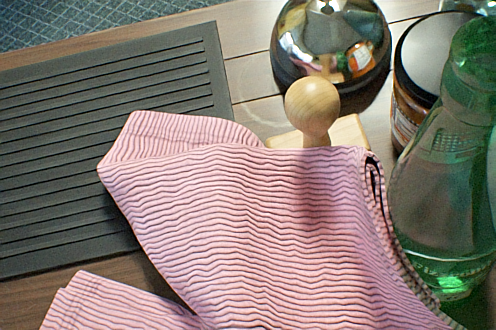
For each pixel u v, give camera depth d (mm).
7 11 1877
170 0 1800
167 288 385
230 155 370
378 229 291
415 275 293
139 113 431
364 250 352
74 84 467
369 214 294
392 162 402
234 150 373
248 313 324
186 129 416
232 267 336
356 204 353
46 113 459
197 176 365
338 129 400
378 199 294
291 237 373
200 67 457
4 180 437
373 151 408
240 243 346
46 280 400
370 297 356
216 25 474
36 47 495
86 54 480
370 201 294
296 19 411
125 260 398
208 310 337
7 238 414
